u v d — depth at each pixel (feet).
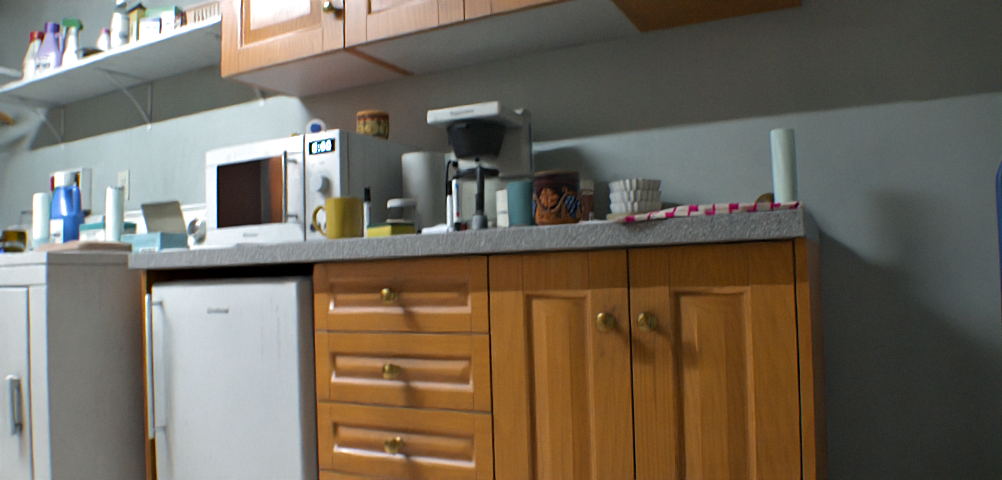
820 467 3.859
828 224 5.114
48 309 5.162
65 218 6.983
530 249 3.971
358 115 6.219
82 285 5.427
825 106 5.150
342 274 4.735
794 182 4.700
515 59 6.344
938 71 4.803
